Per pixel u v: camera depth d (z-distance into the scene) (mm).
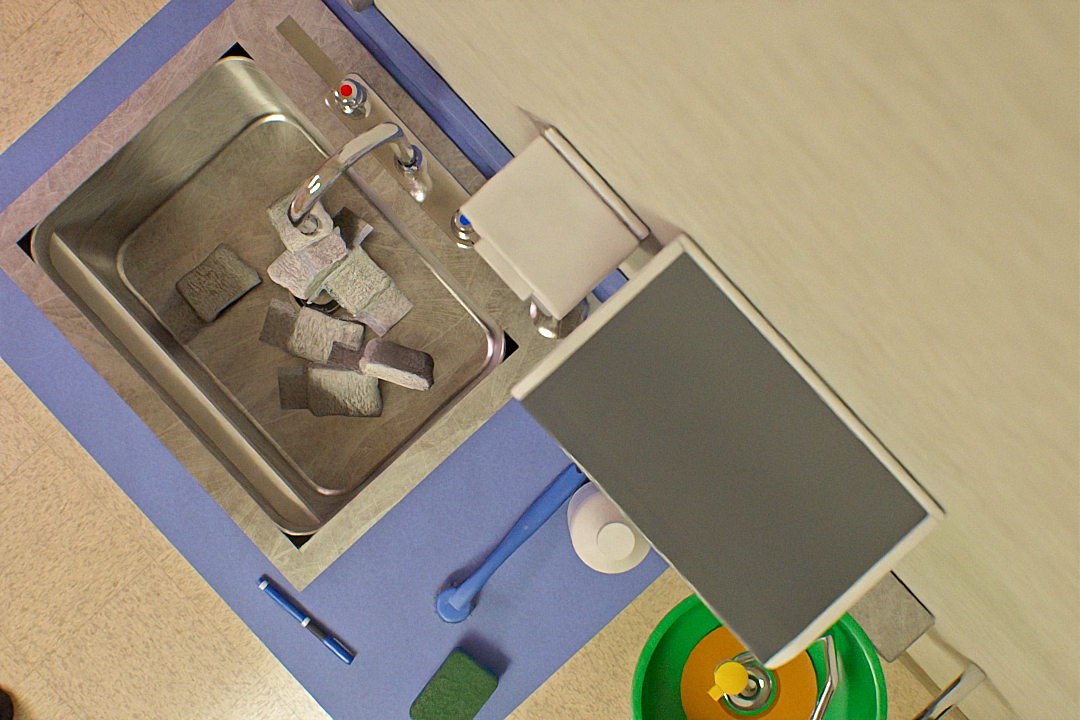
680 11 506
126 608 2366
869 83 402
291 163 1720
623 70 663
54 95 2384
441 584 1470
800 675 1500
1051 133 327
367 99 1451
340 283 1684
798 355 879
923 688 2364
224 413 1526
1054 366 461
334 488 1712
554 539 1471
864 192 489
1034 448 566
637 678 1426
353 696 1468
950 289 492
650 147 755
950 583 1123
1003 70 322
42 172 1479
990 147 364
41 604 2367
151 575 2368
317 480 1712
